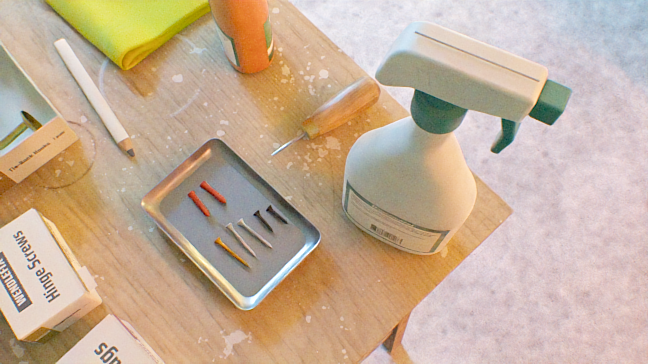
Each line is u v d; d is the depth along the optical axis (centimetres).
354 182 43.6
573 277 129.7
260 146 55.4
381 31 154.0
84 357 43.8
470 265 130.6
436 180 37.8
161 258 51.3
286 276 50.8
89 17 59.0
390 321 49.4
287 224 52.3
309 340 48.8
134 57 57.3
